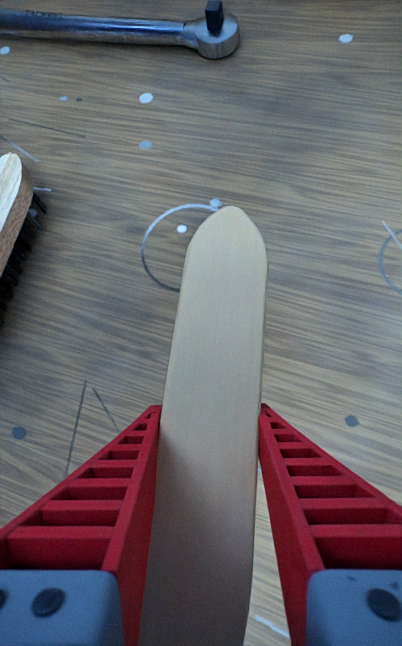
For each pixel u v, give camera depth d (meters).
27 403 0.328
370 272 0.315
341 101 0.371
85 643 0.061
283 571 0.096
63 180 0.396
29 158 0.413
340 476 0.100
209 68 0.411
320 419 0.287
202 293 0.154
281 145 0.366
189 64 0.417
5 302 0.362
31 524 0.089
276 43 0.407
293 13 0.415
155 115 0.403
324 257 0.325
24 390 0.332
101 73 0.435
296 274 0.324
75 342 0.338
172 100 0.405
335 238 0.329
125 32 0.421
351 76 0.378
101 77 0.433
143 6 0.458
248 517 0.124
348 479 0.099
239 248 0.163
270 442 0.118
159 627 0.110
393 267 0.313
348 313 0.307
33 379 0.334
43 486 0.305
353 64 0.382
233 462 0.131
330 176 0.348
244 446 0.133
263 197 0.352
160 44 0.423
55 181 0.397
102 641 0.063
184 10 0.444
